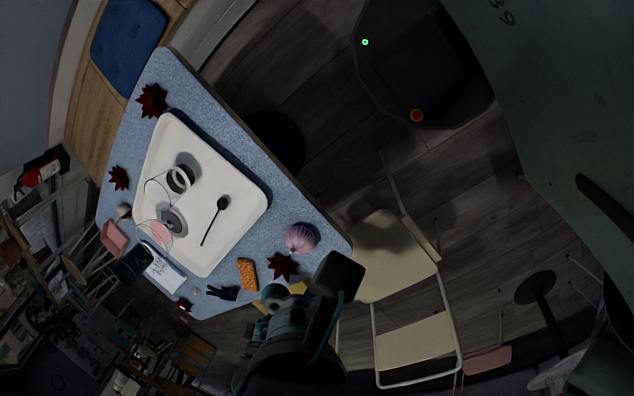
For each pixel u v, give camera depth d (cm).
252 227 51.9
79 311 185.5
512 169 99.3
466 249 130.4
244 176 42.8
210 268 60.8
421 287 153.8
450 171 108.7
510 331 168.0
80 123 82.4
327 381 13.0
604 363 7.5
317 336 13.6
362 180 121.5
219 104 38.4
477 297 150.3
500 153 97.2
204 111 39.5
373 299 98.9
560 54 6.3
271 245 53.6
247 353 38.6
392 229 78.2
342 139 112.3
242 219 50.9
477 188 109.6
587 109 6.4
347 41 87.7
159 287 80.7
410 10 57.6
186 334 297.6
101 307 367.1
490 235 121.9
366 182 121.6
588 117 6.6
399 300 164.7
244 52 97.0
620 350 7.0
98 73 66.7
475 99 67.9
